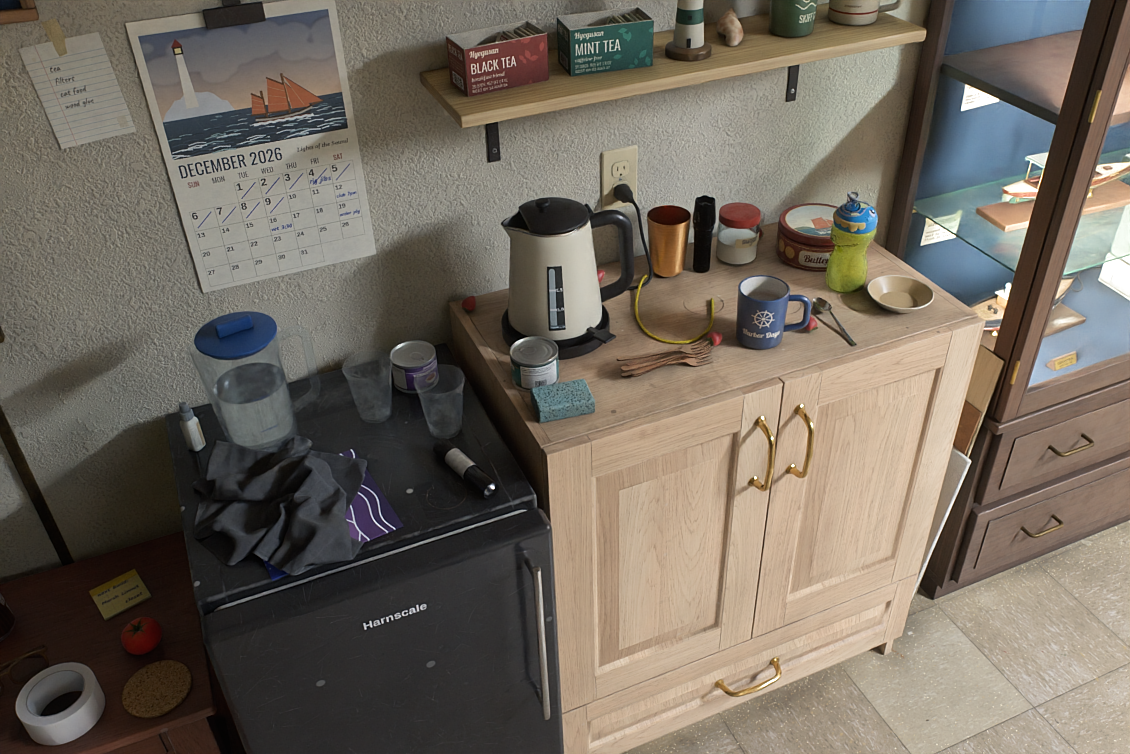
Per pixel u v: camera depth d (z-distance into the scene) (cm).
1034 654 218.7
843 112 188.6
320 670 134.8
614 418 146.8
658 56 153.4
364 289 167.5
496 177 166.1
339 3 140.8
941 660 218.1
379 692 142.3
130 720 144.2
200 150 143.6
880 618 207.2
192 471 148.8
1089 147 159.2
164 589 164.3
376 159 155.7
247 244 154.3
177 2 132.3
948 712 207.6
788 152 188.5
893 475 179.2
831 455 168.3
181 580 165.8
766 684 192.7
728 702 199.2
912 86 192.0
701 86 172.7
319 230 157.9
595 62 146.9
